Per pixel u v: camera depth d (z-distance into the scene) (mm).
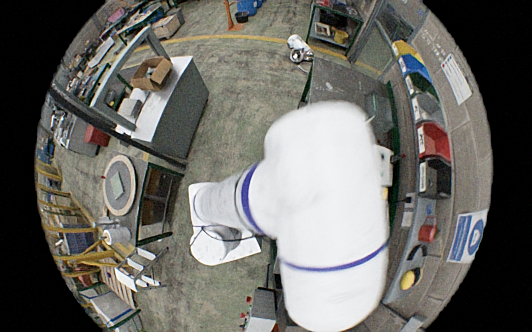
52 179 1260
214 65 2090
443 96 396
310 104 1002
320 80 1041
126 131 1103
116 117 839
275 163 166
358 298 104
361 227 118
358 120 141
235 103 1953
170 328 1332
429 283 270
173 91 1175
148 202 1420
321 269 121
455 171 344
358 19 1294
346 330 361
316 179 133
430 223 444
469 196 206
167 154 1725
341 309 104
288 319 640
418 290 319
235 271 1595
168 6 2906
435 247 361
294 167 146
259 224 215
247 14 2130
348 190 124
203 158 1830
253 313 502
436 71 395
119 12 1902
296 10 2450
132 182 1038
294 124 148
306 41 2105
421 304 219
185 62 1220
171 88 1164
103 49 2298
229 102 1957
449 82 299
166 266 1585
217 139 1869
